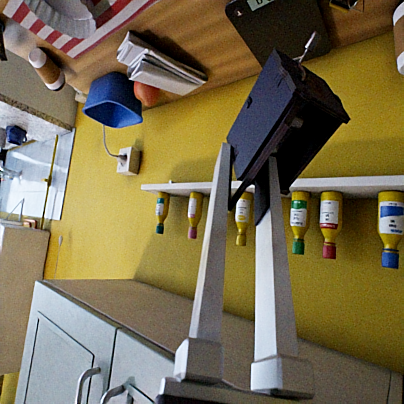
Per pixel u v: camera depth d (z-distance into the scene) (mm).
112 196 1113
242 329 548
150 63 682
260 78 175
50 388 557
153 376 375
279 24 535
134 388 393
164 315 558
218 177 147
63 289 639
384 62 532
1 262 1279
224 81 784
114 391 401
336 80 589
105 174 1178
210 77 776
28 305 1372
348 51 582
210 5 543
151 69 665
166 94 907
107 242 1082
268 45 594
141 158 1022
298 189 530
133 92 851
